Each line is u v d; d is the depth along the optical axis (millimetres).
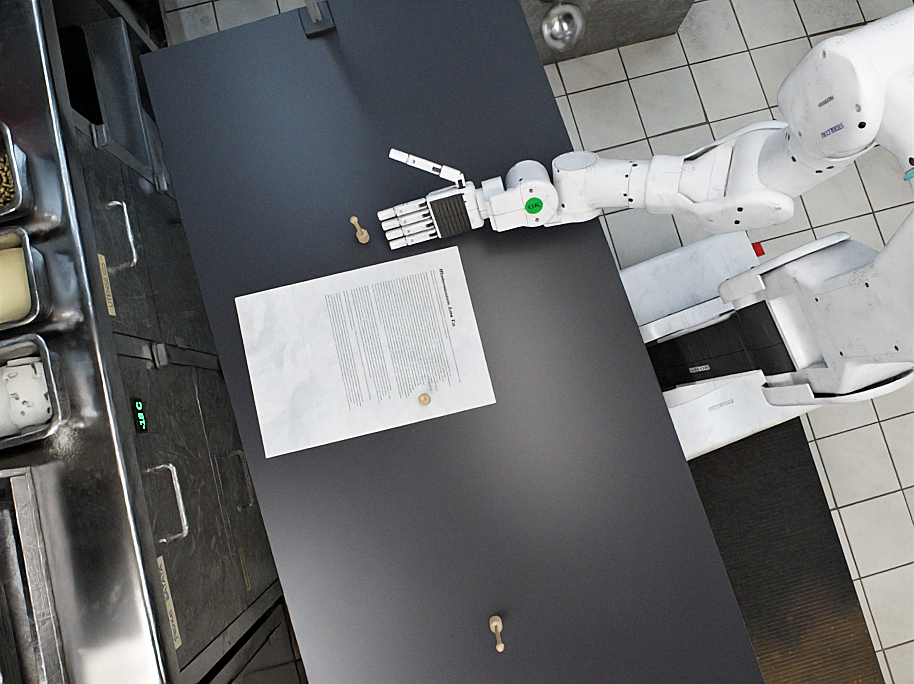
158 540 995
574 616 980
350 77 1100
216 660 1078
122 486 902
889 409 1811
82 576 885
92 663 869
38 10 1005
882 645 1724
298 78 1099
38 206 957
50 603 870
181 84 1098
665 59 1955
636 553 993
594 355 1035
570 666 970
